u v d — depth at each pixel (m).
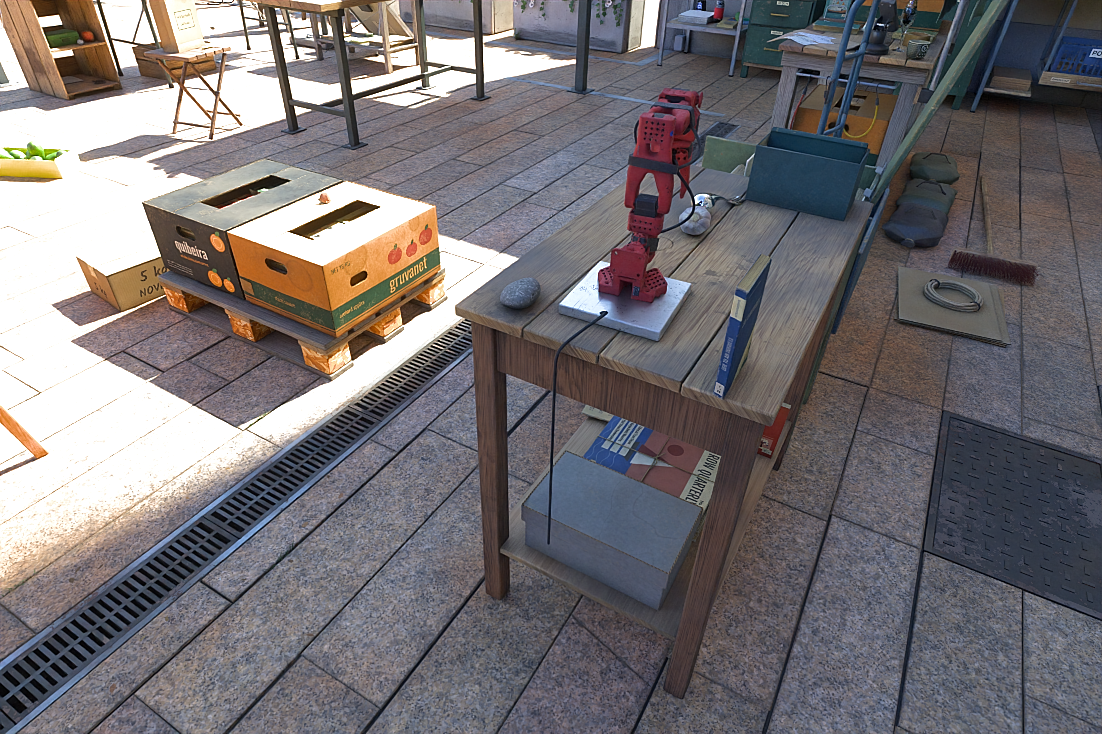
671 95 1.029
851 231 1.276
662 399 0.943
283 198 2.246
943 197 3.223
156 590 1.465
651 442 1.506
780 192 1.345
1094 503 1.751
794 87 2.981
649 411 0.967
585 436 1.638
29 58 4.411
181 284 2.262
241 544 1.569
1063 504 1.742
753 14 5.178
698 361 0.918
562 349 0.952
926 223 2.955
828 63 2.851
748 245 1.214
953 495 1.761
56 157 3.384
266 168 2.466
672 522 1.269
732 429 0.894
